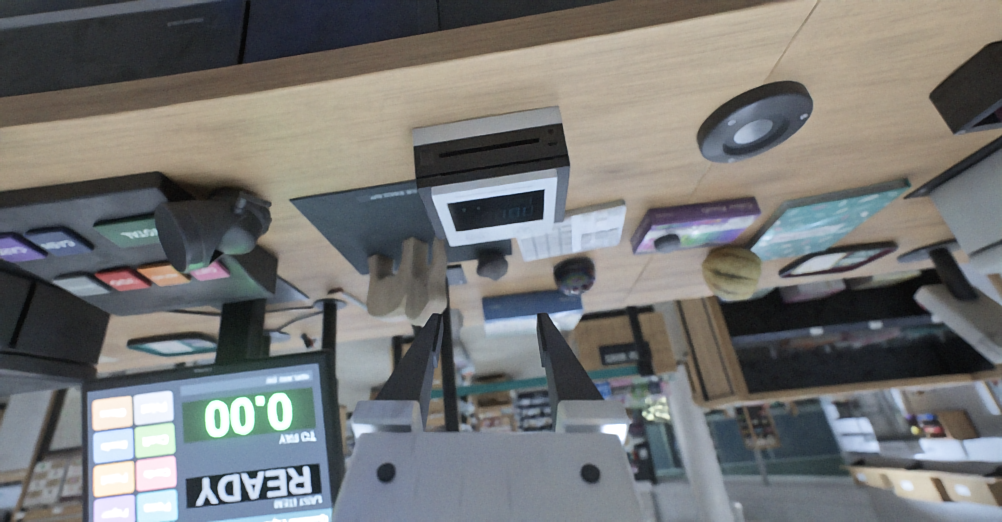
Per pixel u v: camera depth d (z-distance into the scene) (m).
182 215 0.399
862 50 0.372
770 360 2.122
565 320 0.893
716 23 0.330
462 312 0.936
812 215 0.630
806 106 0.403
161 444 0.588
